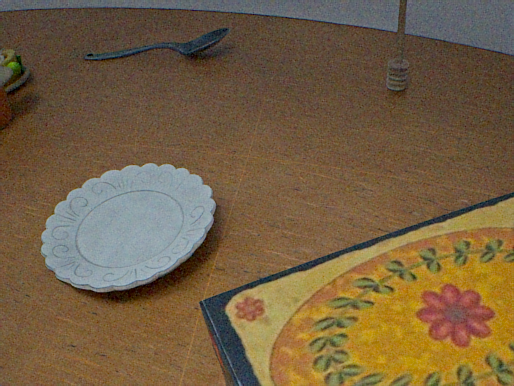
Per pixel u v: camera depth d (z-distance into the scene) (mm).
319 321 192
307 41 535
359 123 443
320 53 518
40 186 436
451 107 450
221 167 424
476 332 184
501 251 203
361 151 422
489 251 204
